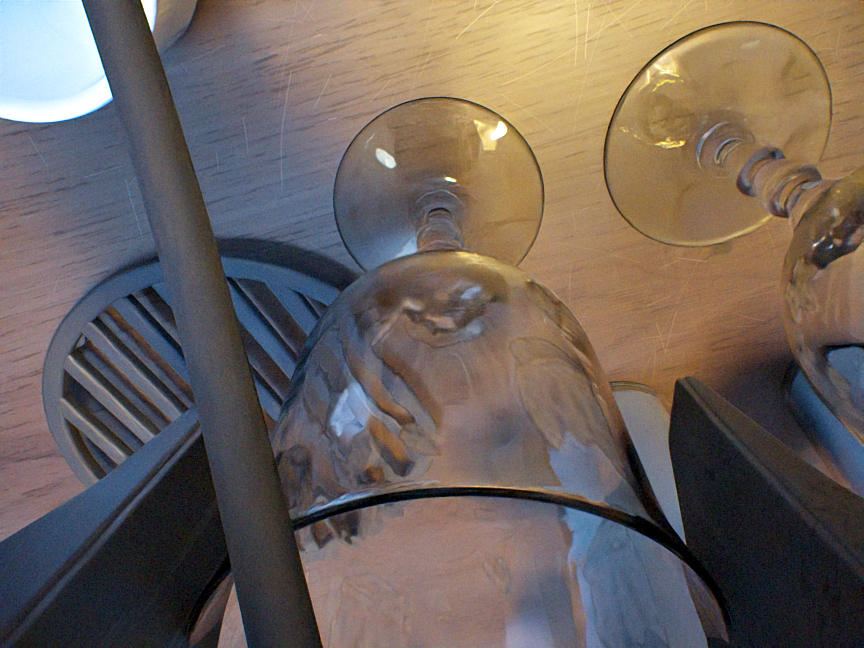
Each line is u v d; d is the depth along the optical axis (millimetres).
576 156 235
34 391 290
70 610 54
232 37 213
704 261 258
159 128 51
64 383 269
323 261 257
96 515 62
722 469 76
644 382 289
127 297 247
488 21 211
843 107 226
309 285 242
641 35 213
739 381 289
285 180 239
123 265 257
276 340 256
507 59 217
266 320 256
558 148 233
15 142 231
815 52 217
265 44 214
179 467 73
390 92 223
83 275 260
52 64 178
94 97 154
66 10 196
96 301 246
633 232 251
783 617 64
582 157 235
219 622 84
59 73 175
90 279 261
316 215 246
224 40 214
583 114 227
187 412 83
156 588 68
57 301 266
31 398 293
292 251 254
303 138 231
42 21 189
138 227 249
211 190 241
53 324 272
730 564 75
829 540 57
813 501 61
